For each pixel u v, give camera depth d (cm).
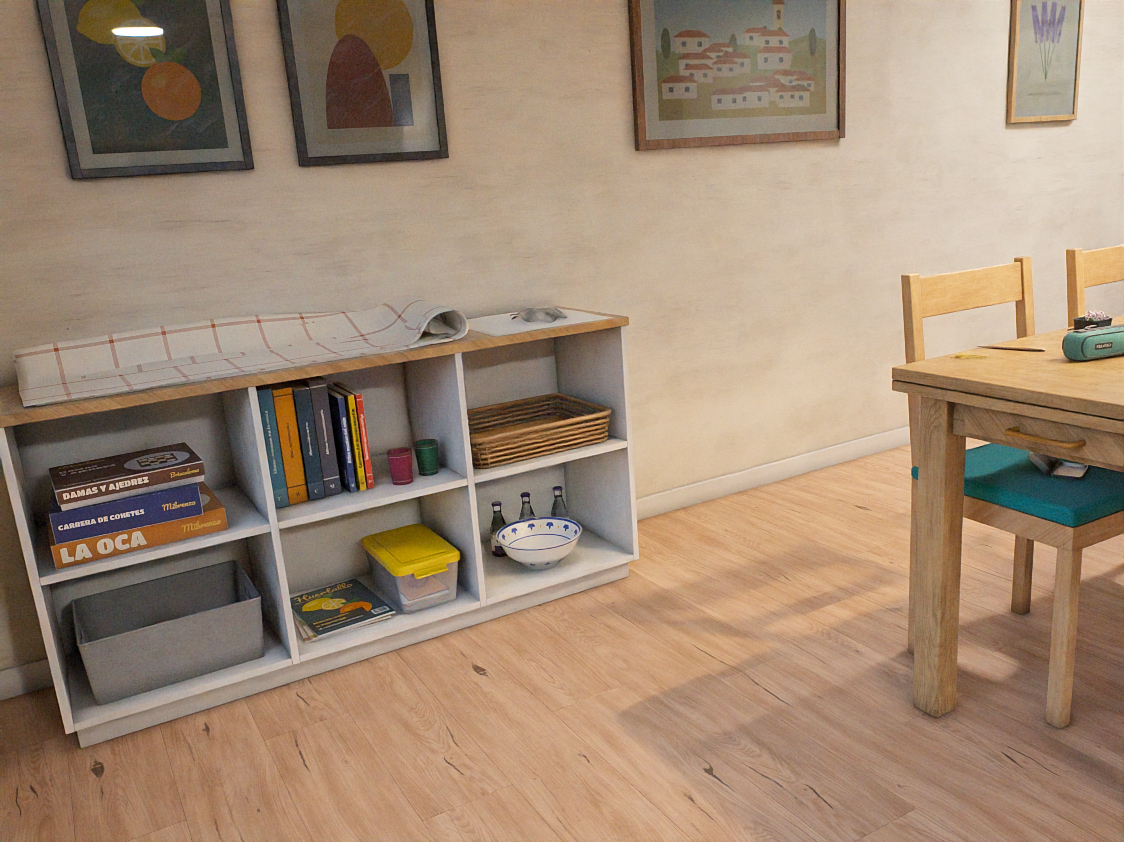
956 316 388.1
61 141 218.6
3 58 210.1
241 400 220.1
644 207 302.0
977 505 198.1
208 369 216.9
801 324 345.6
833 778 180.1
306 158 244.5
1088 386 158.3
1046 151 397.1
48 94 215.6
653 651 233.3
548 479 300.5
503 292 282.6
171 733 212.8
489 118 270.1
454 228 271.0
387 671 233.3
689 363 323.0
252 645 226.6
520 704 214.0
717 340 327.3
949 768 180.5
